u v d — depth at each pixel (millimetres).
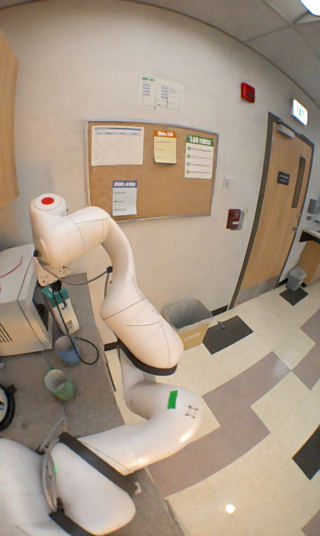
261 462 670
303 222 2013
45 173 738
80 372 527
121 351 356
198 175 1089
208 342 1699
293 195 1622
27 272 560
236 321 1940
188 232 1300
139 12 351
